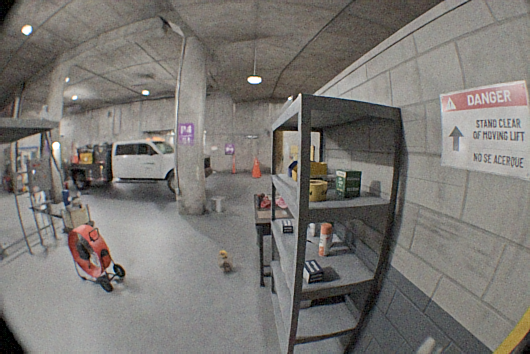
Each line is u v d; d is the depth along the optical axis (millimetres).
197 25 2523
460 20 273
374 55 817
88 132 10239
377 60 813
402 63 638
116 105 10427
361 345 779
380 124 868
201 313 1481
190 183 4231
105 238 2525
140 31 3309
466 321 244
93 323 818
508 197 231
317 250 1155
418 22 460
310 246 1213
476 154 353
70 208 2308
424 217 576
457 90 394
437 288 433
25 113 4985
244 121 11831
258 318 1501
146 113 10890
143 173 6002
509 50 142
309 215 712
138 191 6255
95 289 1289
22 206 2218
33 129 1746
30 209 2340
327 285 802
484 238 297
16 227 1244
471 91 337
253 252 2838
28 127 1421
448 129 461
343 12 2002
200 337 1168
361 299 924
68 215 2210
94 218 3231
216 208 4671
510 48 135
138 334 975
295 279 739
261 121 11961
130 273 1837
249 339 1225
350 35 2821
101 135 10491
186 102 3997
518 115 182
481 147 332
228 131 11783
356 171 868
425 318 431
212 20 2407
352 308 1002
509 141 227
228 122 11714
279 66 6298
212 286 1947
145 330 1057
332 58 4640
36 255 1114
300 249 723
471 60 301
